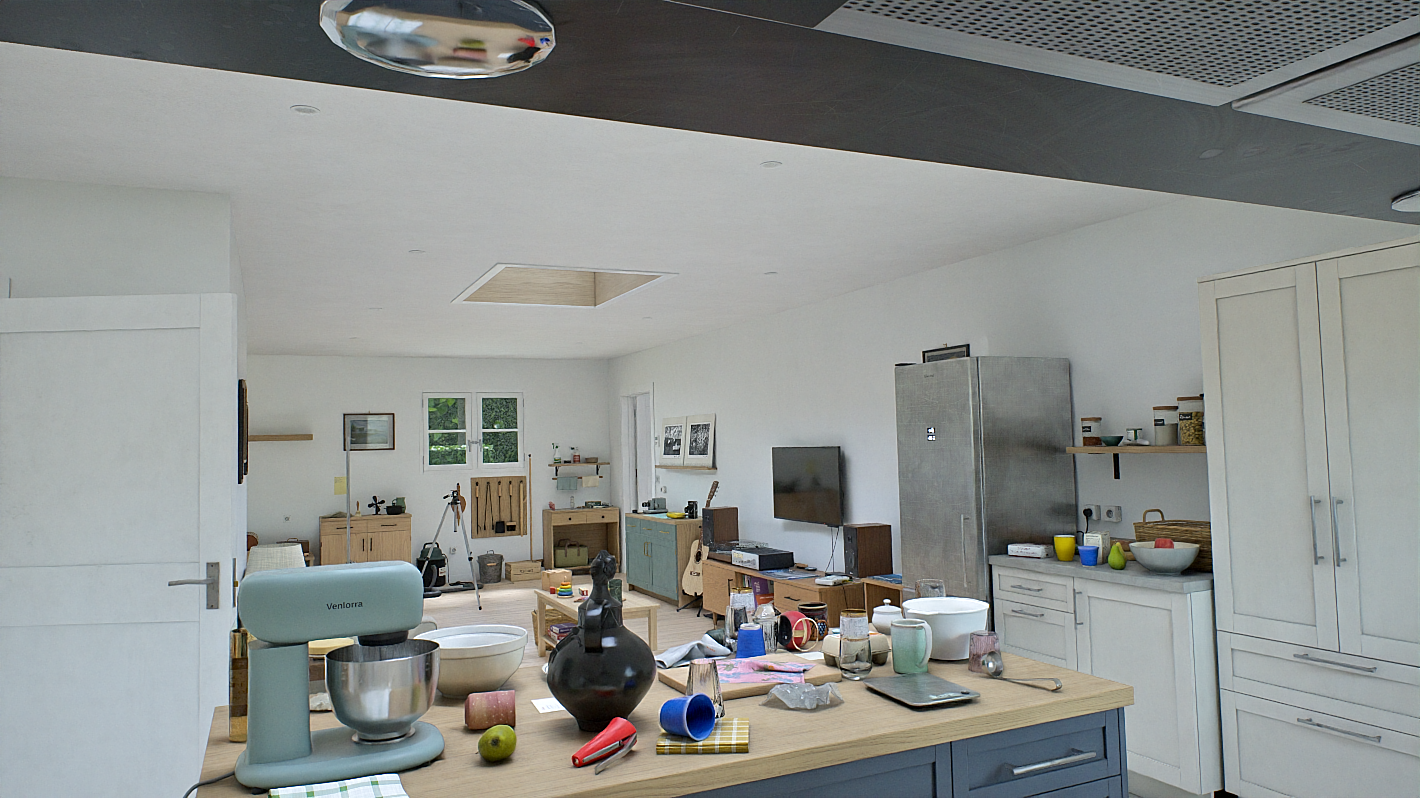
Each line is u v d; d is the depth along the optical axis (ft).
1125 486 14.720
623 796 5.073
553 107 1.008
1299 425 10.658
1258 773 11.104
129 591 10.621
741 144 10.722
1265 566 11.023
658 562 28.614
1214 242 13.332
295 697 5.297
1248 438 11.213
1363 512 10.036
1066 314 15.805
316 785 4.955
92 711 10.573
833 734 5.815
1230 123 1.120
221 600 10.621
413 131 9.995
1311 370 10.509
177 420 10.754
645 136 10.356
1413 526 9.598
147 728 10.566
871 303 20.915
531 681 7.334
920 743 5.919
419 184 11.989
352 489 32.852
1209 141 1.188
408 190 12.252
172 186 11.788
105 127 9.629
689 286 20.309
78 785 10.529
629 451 35.715
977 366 14.829
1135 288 14.547
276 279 18.230
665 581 28.111
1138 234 14.496
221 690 10.567
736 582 23.272
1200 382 13.534
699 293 21.292
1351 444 10.147
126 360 10.788
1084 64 0.879
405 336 27.823
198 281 11.994
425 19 0.770
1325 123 1.068
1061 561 13.668
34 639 10.613
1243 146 1.213
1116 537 14.839
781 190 12.734
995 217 14.640
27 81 8.410
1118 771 6.712
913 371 15.963
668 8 0.786
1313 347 10.489
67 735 10.558
